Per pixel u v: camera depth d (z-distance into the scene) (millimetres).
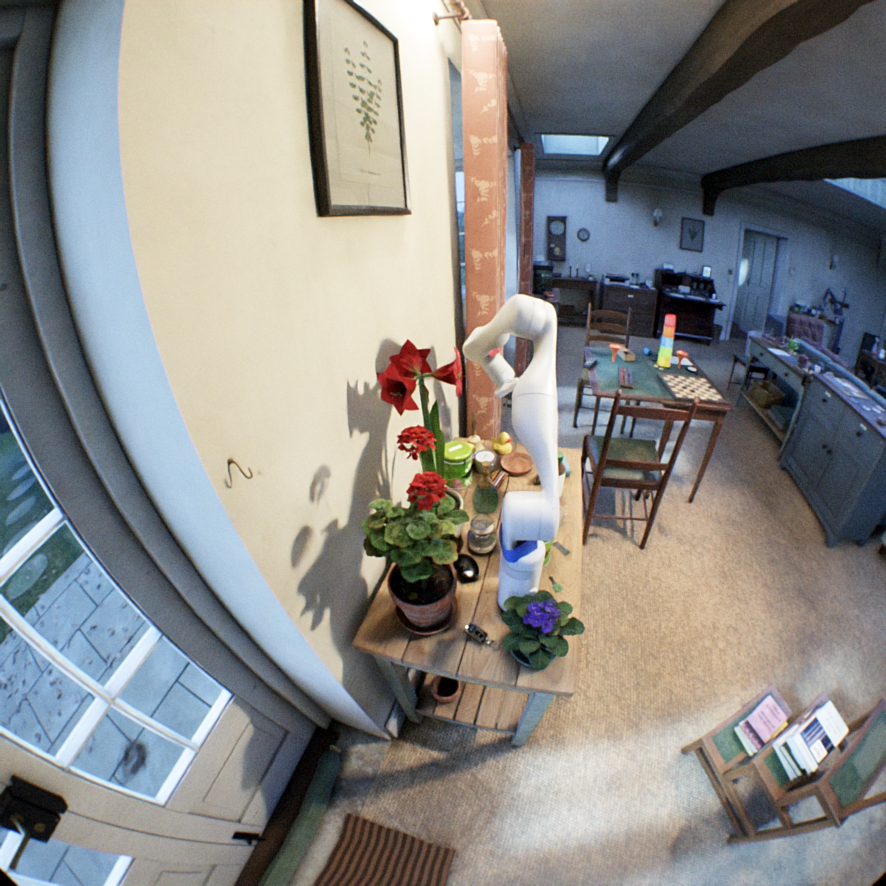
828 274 3629
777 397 2594
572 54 1303
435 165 981
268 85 326
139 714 430
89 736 293
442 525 620
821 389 1652
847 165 1087
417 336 1011
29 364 292
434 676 1032
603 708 1081
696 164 3294
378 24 474
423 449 578
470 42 801
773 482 2024
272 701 850
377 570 883
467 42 803
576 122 2598
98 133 179
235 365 407
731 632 1212
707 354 4393
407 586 729
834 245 3334
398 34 590
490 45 801
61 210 241
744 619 1245
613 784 801
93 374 377
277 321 472
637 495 2074
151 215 249
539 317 722
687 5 591
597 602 1531
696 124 1966
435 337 1166
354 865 599
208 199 311
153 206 247
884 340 3175
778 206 3535
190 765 503
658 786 743
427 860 632
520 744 985
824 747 367
